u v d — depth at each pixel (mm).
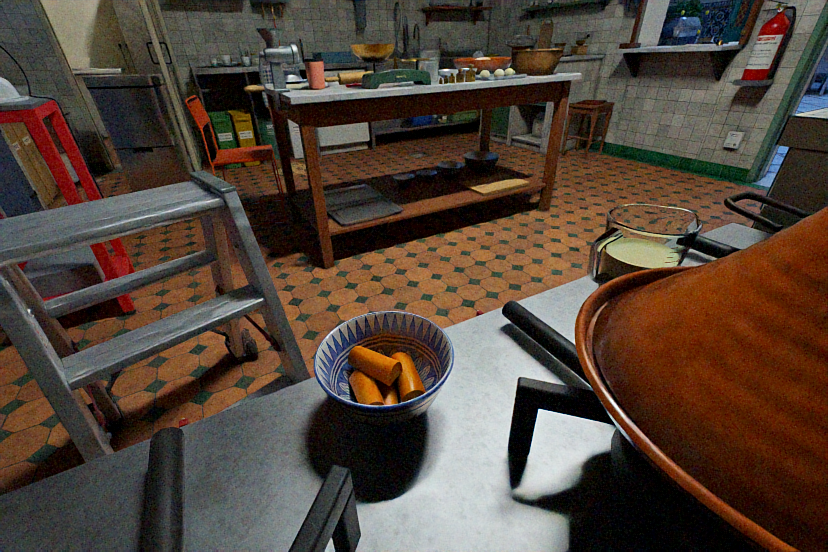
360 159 4143
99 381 1141
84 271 1653
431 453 354
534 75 2247
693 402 209
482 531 297
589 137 3765
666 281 288
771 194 719
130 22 4957
